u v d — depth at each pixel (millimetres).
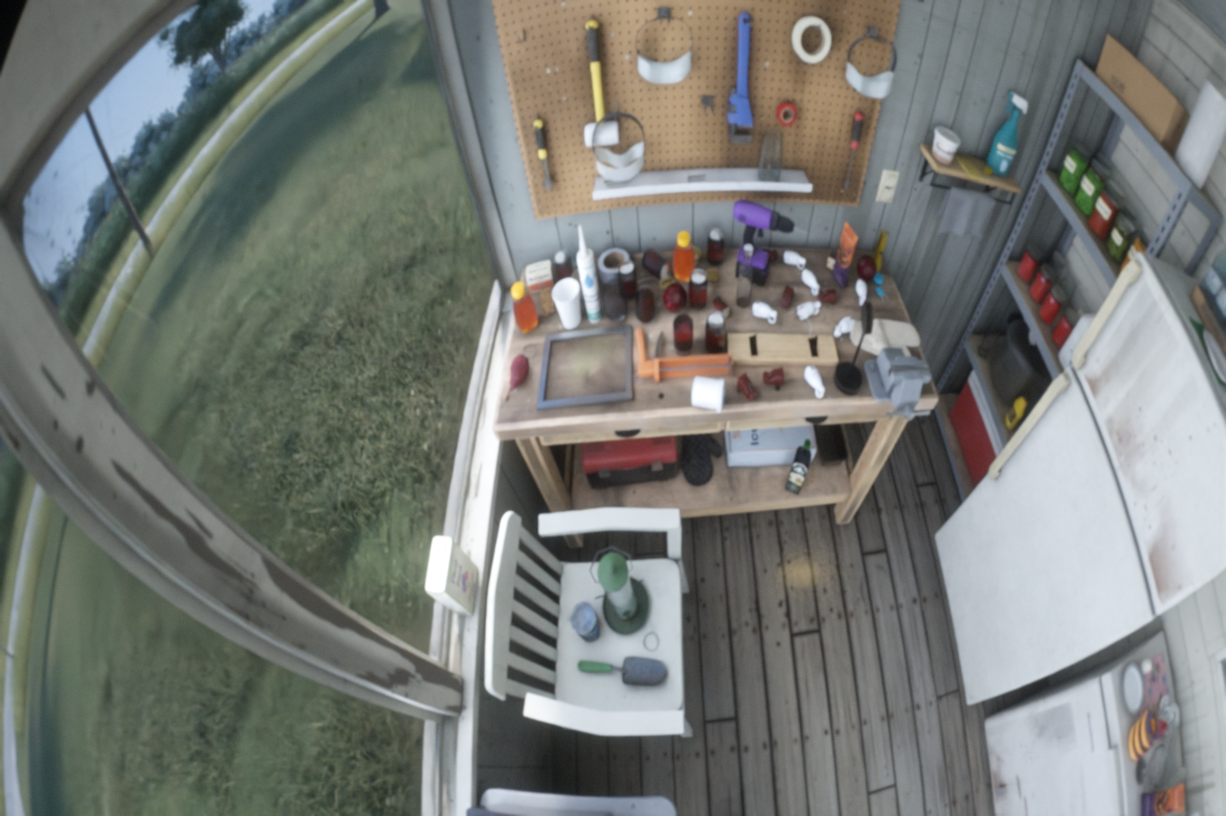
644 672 1355
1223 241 552
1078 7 717
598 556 1989
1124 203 1027
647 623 1439
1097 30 741
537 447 1400
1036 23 824
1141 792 652
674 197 1386
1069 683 1196
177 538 249
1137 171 914
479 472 1278
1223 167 470
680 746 1629
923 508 2069
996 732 1444
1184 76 524
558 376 1314
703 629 1844
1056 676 1555
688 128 1210
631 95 1118
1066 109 974
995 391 1751
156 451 242
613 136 1154
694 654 1797
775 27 983
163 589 236
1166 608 585
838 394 1280
